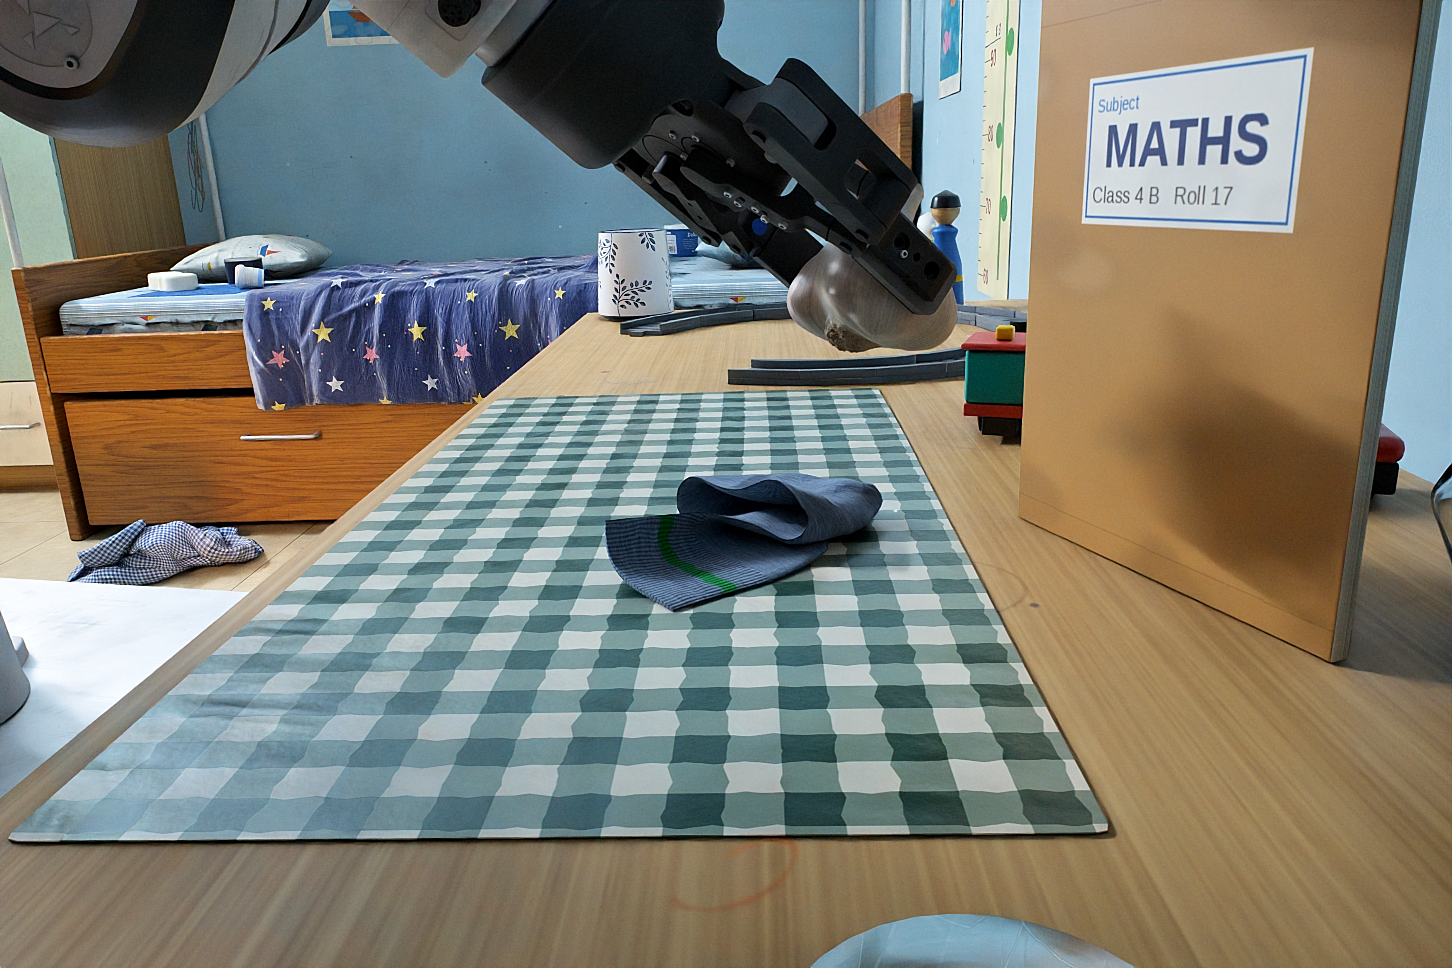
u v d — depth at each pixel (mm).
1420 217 536
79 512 2442
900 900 241
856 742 306
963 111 1713
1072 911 235
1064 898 240
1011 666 348
